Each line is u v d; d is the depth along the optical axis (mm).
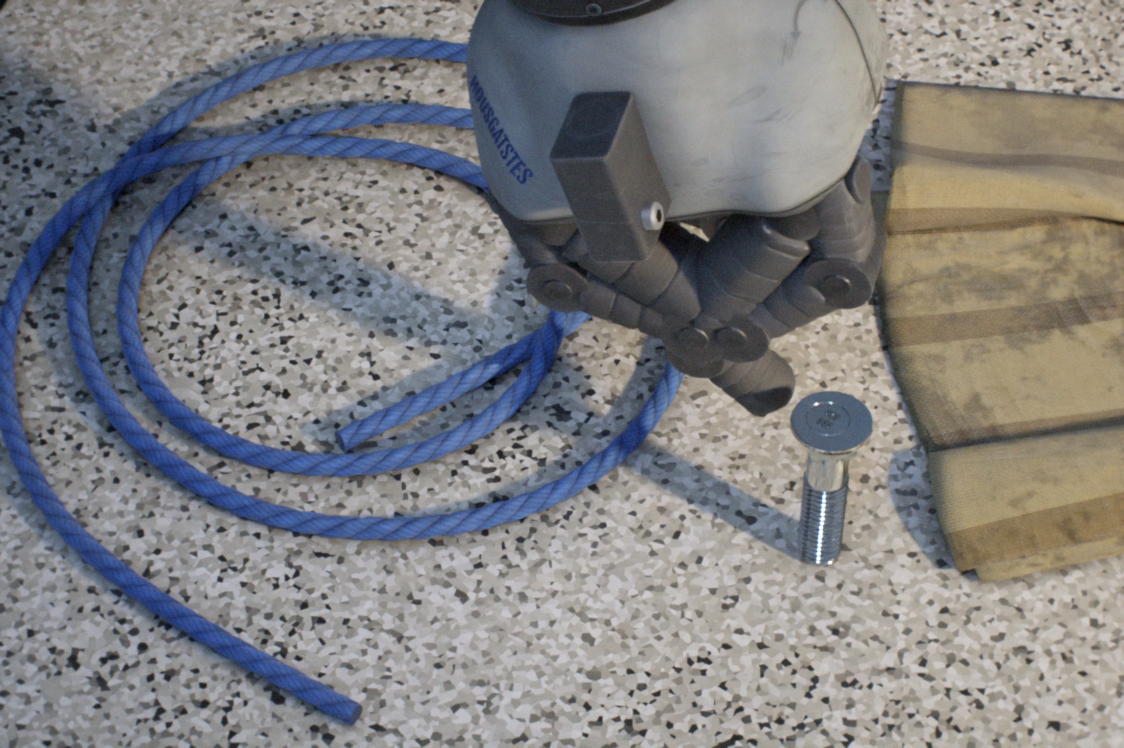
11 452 797
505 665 754
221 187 876
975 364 824
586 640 760
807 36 630
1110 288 845
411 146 878
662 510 790
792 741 738
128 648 758
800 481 797
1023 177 847
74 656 757
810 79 633
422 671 753
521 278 850
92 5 933
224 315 840
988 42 920
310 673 753
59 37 923
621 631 762
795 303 671
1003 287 845
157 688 750
